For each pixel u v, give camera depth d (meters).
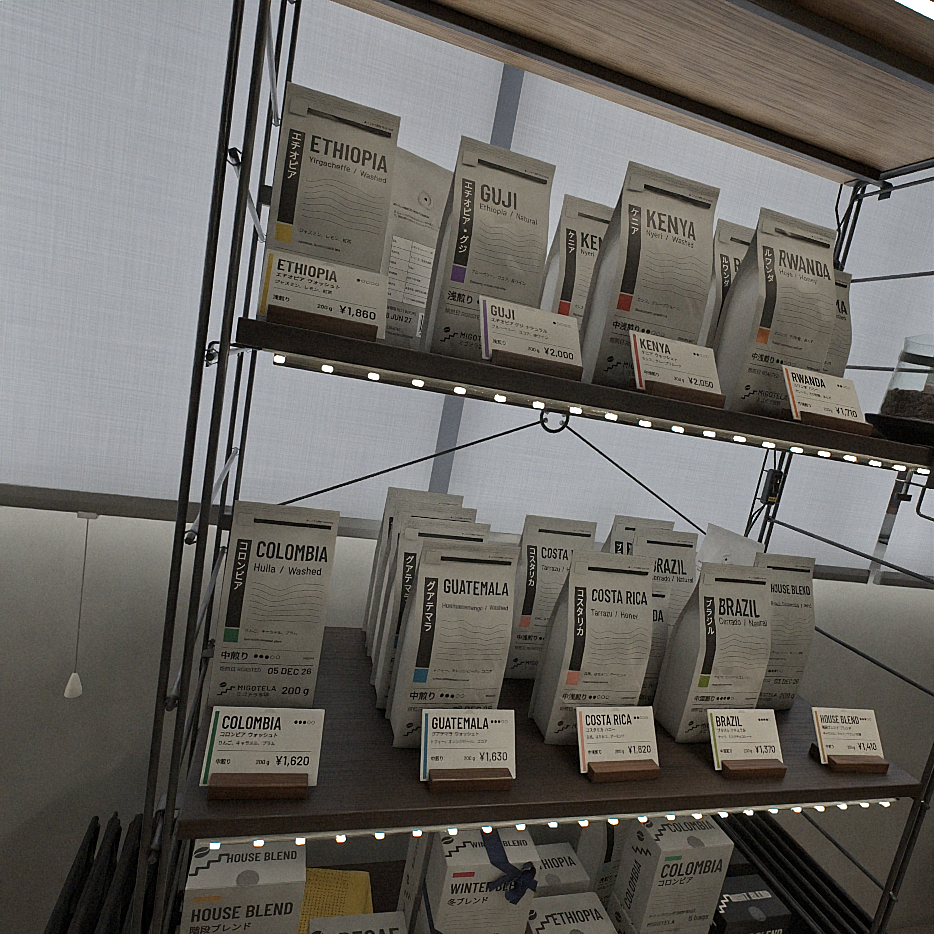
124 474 0.762
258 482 0.809
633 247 0.559
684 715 0.687
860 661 1.307
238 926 0.583
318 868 0.869
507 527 0.927
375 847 1.061
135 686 0.888
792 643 0.799
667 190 0.576
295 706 0.623
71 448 0.739
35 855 0.898
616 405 0.491
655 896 0.735
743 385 0.617
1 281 0.685
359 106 0.547
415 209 0.658
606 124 0.841
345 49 0.733
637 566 0.663
